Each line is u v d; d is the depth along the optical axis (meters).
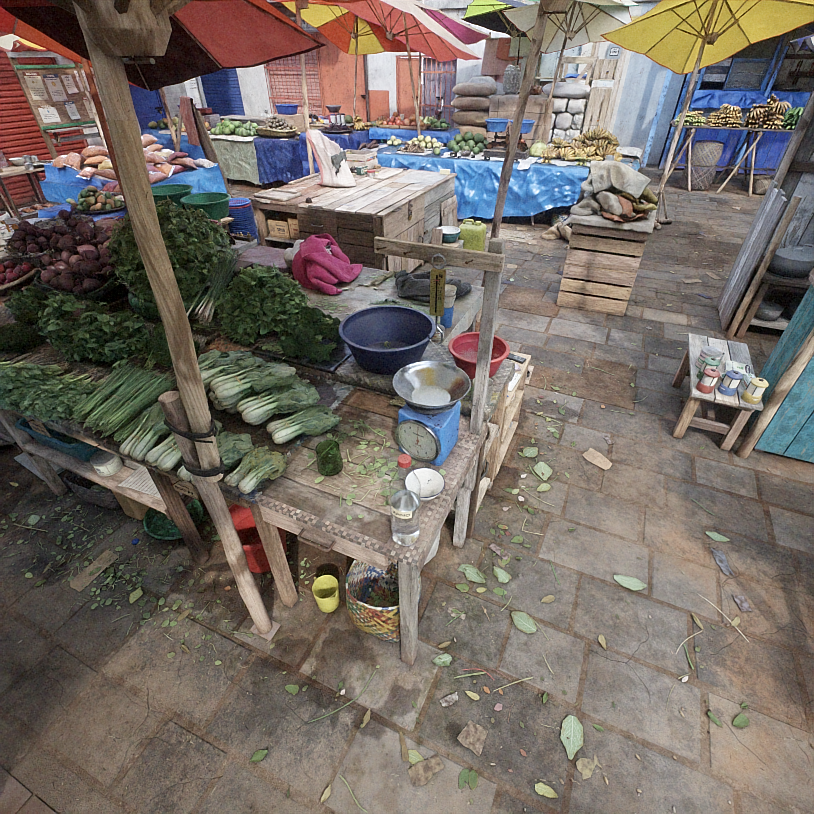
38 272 2.403
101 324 1.928
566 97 6.980
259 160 7.406
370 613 1.617
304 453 1.539
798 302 3.556
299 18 4.182
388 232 3.948
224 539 1.411
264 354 1.981
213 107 12.829
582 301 4.015
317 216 4.037
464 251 1.225
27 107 6.772
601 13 6.158
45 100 6.114
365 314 1.989
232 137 7.412
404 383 1.448
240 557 1.486
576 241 3.762
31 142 6.922
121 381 1.747
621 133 9.261
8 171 5.277
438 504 1.361
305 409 1.652
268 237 4.435
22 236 2.568
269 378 1.623
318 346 1.904
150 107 8.393
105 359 1.947
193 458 1.192
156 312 2.128
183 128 7.796
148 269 0.850
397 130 6.867
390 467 1.482
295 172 7.245
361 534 1.277
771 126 6.730
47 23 2.944
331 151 4.533
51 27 2.970
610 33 5.005
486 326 1.350
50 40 3.689
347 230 3.989
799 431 2.426
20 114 6.719
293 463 1.501
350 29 8.805
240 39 2.753
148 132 8.041
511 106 7.235
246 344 2.021
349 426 1.650
